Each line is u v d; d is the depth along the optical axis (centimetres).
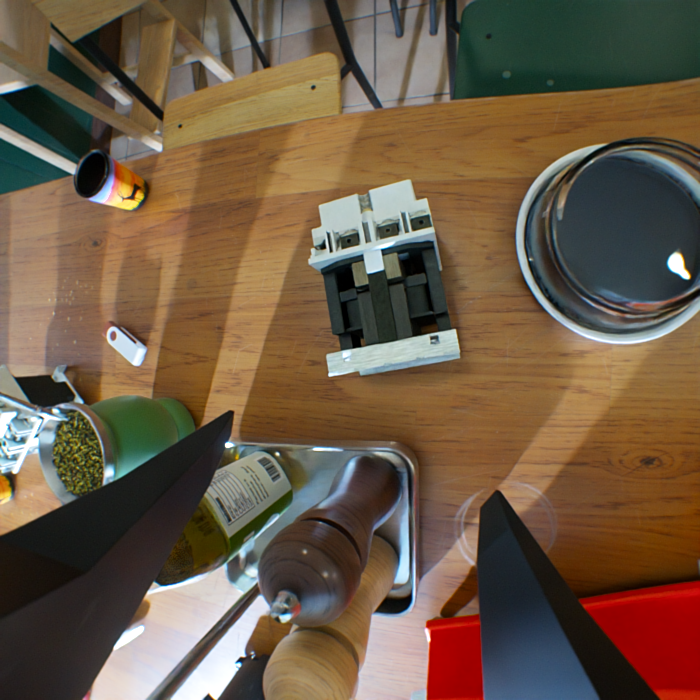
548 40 51.3
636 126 24.1
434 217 28.6
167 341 35.8
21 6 72.5
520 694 7.4
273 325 32.5
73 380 40.0
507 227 27.1
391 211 22.7
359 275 22.4
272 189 32.4
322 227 24.0
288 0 113.2
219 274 34.0
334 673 16.2
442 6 98.9
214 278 34.2
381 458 29.6
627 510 24.8
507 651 8.1
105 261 38.3
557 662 6.7
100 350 38.6
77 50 118.6
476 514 27.9
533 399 26.7
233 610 18.3
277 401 32.5
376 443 28.7
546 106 25.9
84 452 25.0
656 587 23.2
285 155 32.1
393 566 27.5
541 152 26.2
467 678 21.7
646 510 24.4
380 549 27.8
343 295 23.5
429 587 29.0
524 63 52.5
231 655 34.6
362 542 18.9
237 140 33.5
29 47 71.9
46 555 5.2
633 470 24.7
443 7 98.9
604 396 25.3
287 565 15.7
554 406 26.3
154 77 93.9
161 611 37.0
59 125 114.9
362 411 30.4
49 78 69.4
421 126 28.7
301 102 63.2
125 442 26.3
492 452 27.6
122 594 6.8
